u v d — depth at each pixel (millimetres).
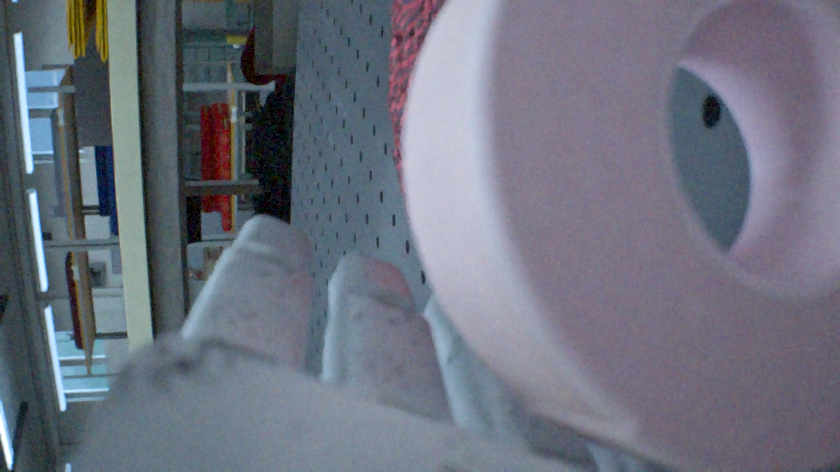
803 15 81
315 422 64
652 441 71
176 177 948
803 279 78
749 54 93
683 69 152
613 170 72
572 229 70
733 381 74
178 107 2586
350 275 143
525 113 70
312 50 594
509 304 71
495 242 69
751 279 75
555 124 71
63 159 5154
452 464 67
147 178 939
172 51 880
